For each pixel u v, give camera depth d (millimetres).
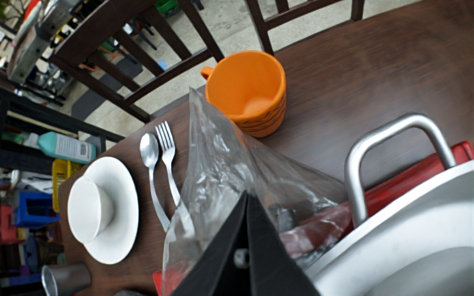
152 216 283
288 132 247
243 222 62
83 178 281
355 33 246
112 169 321
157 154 301
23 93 1536
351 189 76
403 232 93
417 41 207
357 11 514
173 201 277
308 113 243
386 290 79
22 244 1156
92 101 1731
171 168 292
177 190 279
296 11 491
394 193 126
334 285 100
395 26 224
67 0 823
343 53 245
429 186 62
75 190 290
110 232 299
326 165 221
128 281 270
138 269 269
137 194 303
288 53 275
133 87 588
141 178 308
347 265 101
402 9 225
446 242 79
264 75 216
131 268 274
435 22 199
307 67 259
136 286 262
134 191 281
